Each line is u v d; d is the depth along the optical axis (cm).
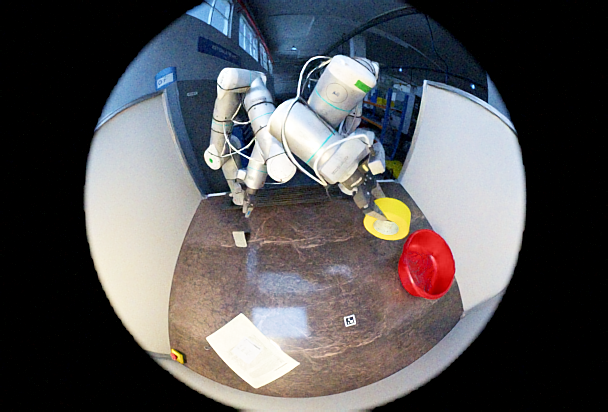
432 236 52.9
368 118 265.2
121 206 19.1
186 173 75.0
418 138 73.8
